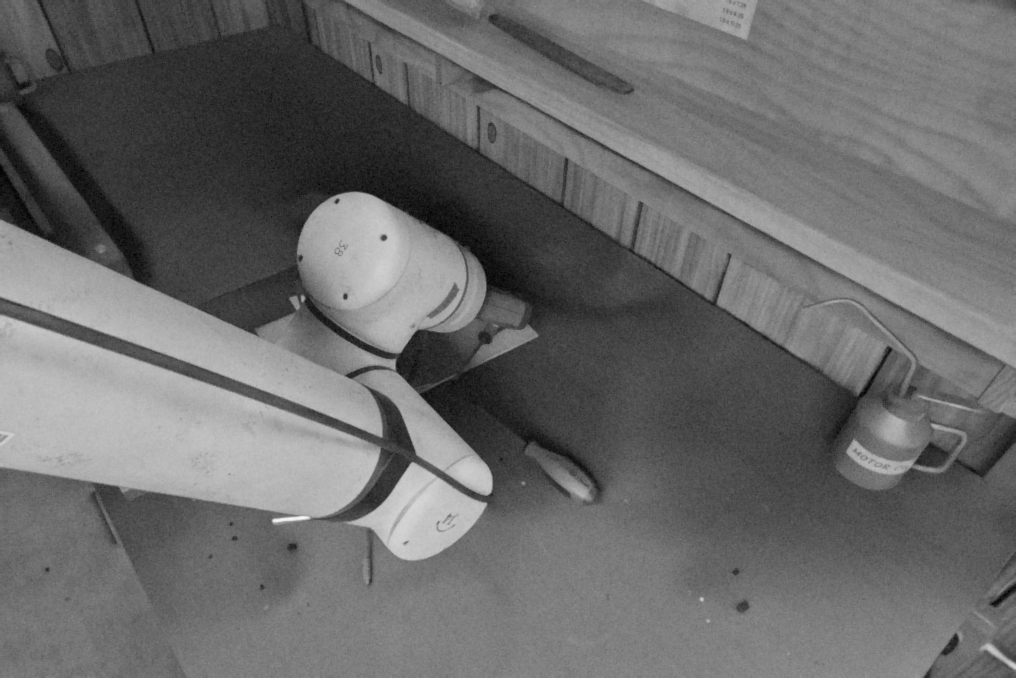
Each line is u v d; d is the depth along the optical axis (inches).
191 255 38.93
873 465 27.88
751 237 32.24
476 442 30.02
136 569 25.49
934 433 32.86
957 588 25.78
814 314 35.11
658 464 29.43
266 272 38.02
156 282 37.17
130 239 39.84
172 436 12.72
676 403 31.92
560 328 35.37
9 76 49.58
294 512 17.27
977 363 26.67
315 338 23.33
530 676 23.12
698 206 33.89
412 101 56.27
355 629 24.09
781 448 30.21
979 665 36.93
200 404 13.00
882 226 23.24
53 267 11.00
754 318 38.29
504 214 42.65
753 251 32.51
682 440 30.39
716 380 33.03
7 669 56.52
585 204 45.15
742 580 25.76
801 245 23.07
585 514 27.60
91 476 12.55
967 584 25.91
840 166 26.04
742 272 37.51
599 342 34.70
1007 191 23.32
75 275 11.33
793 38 26.62
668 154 25.82
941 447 32.90
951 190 24.65
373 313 22.78
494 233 41.19
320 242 22.13
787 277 31.67
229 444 13.81
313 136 49.04
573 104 28.59
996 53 21.88
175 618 24.23
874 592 25.57
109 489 27.90
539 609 24.76
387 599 24.89
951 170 24.36
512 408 31.46
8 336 10.05
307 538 26.54
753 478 29.05
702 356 34.17
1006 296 20.74
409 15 36.13
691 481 28.86
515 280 38.07
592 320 35.87
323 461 16.17
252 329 34.75
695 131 27.77
